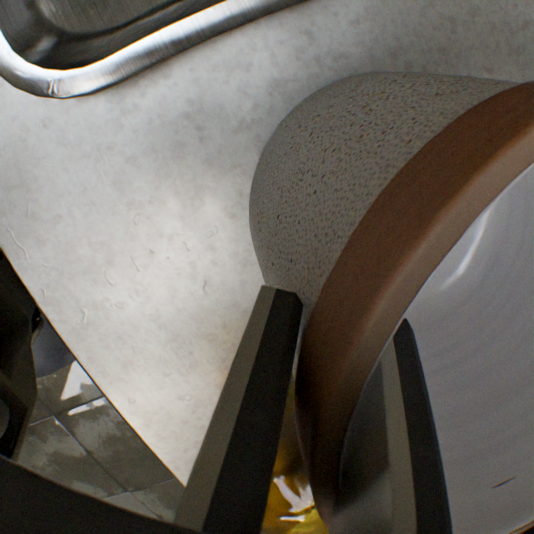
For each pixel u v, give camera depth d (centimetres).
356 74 16.7
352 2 15.4
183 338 20.8
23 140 15.9
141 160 17.1
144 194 17.7
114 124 16.3
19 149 16.0
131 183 17.4
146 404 22.2
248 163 17.7
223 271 19.6
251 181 18.1
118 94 15.8
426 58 16.7
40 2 13.5
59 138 16.1
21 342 55.5
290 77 16.5
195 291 19.8
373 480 5.6
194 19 13.3
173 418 22.8
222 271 19.6
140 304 19.7
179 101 16.3
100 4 14.1
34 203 17.1
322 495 7.3
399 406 6.2
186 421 23.0
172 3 14.5
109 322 19.9
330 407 6.3
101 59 13.5
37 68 13.1
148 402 22.1
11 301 61.2
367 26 15.9
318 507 7.5
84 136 16.3
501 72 17.2
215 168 17.6
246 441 5.1
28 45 13.2
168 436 23.3
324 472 7.0
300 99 16.9
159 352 20.9
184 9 14.0
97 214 17.7
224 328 20.8
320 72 16.5
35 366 87.7
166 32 13.4
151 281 19.3
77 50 14.2
